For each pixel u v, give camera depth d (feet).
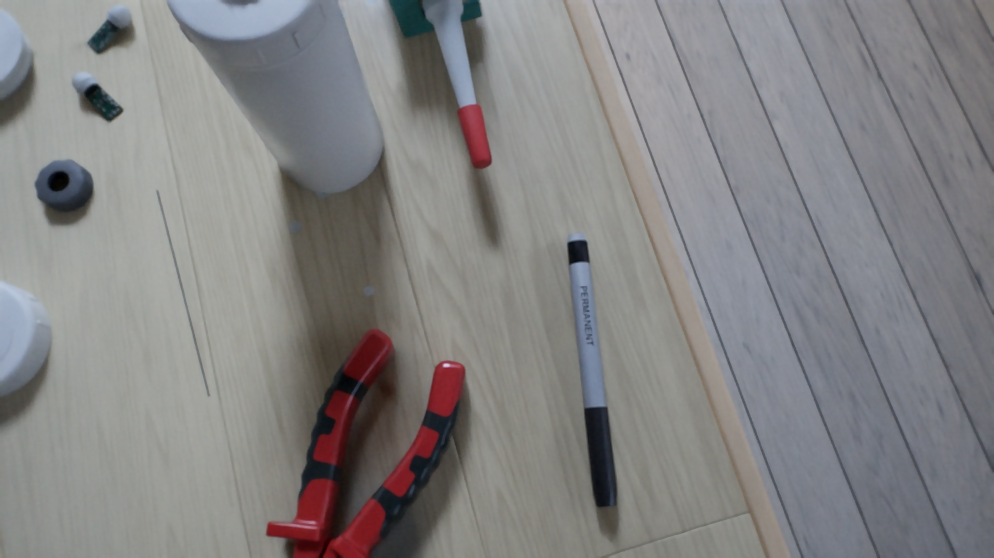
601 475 1.196
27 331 1.262
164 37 1.462
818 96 4.643
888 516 4.018
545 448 1.255
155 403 1.283
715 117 4.618
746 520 1.221
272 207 1.370
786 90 4.657
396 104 1.418
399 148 1.396
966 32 4.738
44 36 1.466
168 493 1.246
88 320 1.322
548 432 1.261
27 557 1.224
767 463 4.095
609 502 1.187
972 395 4.172
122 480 1.252
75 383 1.294
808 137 4.575
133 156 1.399
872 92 4.644
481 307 1.317
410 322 1.312
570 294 1.321
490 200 1.367
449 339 1.304
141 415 1.279
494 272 1.333
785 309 4.309
